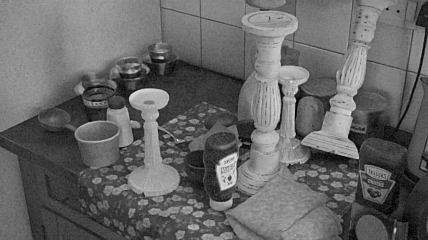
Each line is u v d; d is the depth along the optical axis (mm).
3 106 1528
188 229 1204
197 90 1729
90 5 1651
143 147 1470
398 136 1506
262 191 1266
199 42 1826
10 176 1610
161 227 1218
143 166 1336
